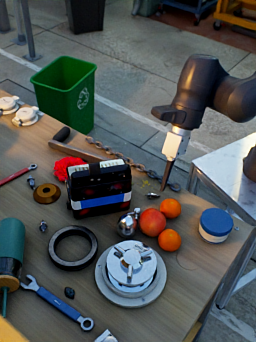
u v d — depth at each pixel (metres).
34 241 1.022
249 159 1.433
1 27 3.811
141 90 3.142
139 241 1.037
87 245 1.020
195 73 0.865
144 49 3.700
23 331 0.844
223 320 1.722
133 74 3.331
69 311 0.871
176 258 1.003
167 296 0.922
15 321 0.860
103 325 0.862
